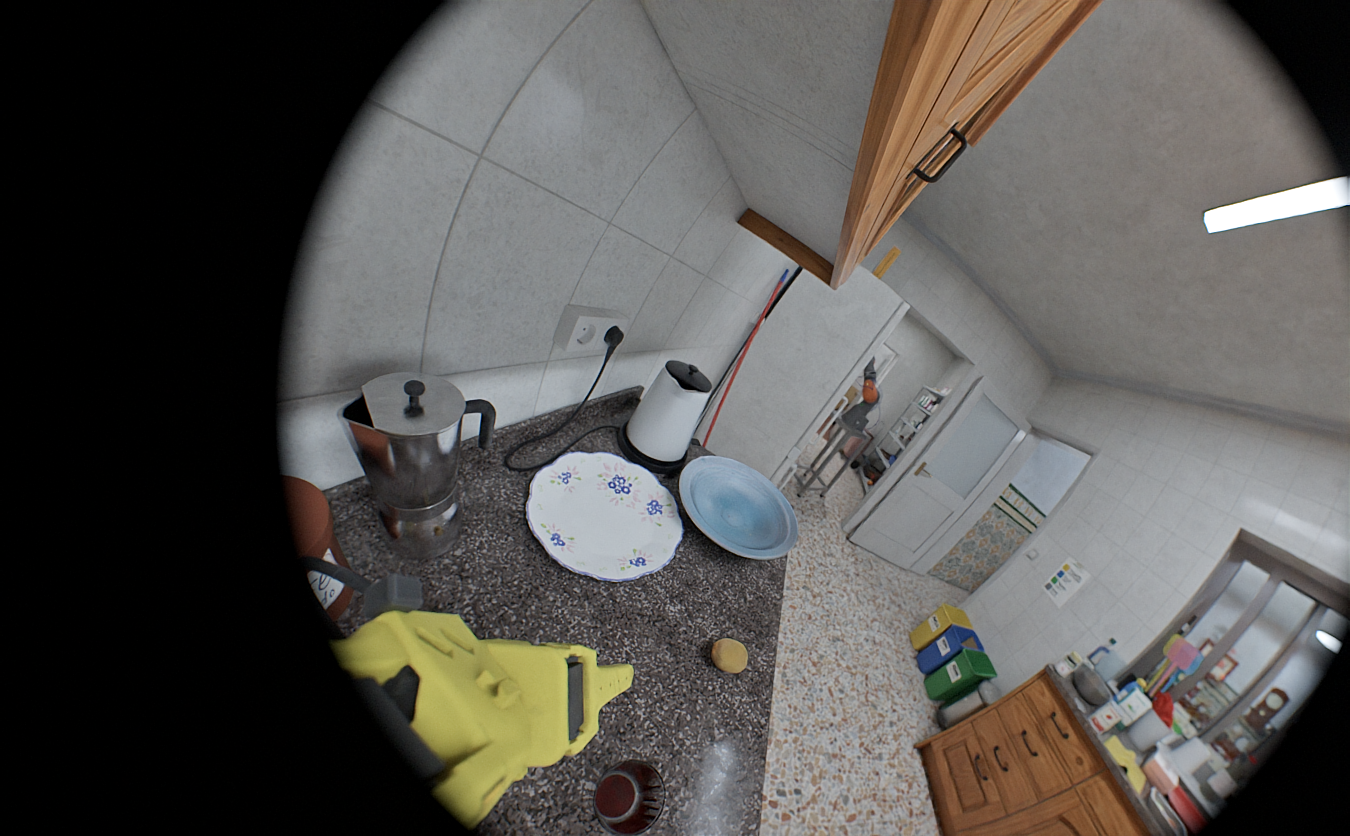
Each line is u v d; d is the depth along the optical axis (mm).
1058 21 172
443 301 129
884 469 4610
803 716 835
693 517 427
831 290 1523
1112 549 1144
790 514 645
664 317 619
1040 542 1639
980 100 244
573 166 182
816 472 2664
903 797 597
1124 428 1474
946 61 80
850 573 2095
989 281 2094
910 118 124
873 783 633
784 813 430
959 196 1447
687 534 461
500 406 261
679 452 569
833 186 306
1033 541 1696
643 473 478
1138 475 1225
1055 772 410
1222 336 664
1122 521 1180
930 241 2096
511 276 194
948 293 2212
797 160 287
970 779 578
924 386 4277
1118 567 1050
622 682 93
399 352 101
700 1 92
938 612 1685
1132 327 1181
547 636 168
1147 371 1307
